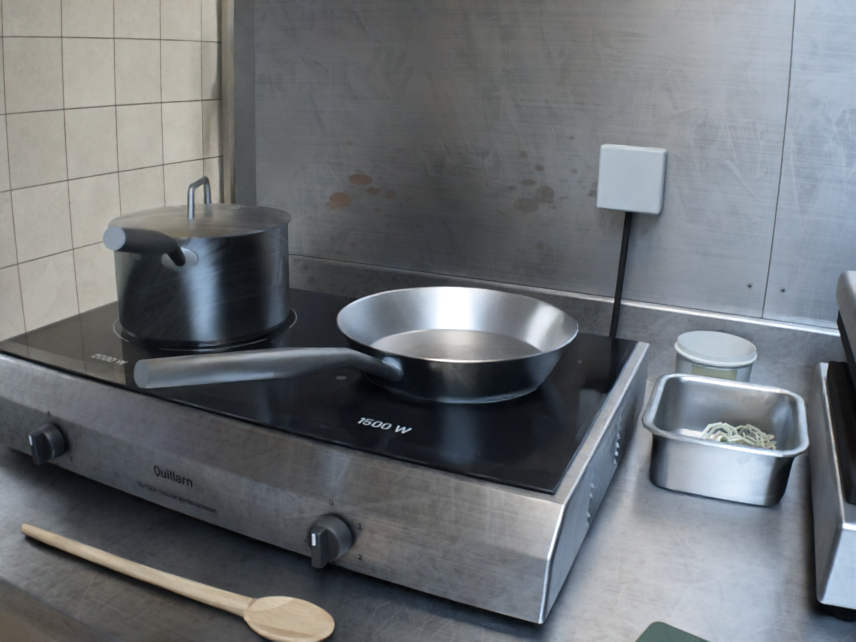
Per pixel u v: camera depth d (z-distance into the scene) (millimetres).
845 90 823
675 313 958
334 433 598
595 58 933
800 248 890
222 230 757
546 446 586
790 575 578
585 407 659
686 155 919
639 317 978
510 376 650
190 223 768
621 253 958
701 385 826
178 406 642
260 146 1164
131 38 2158
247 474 584
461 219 1061
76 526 616
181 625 508
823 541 532
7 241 1867
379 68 1053
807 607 537
